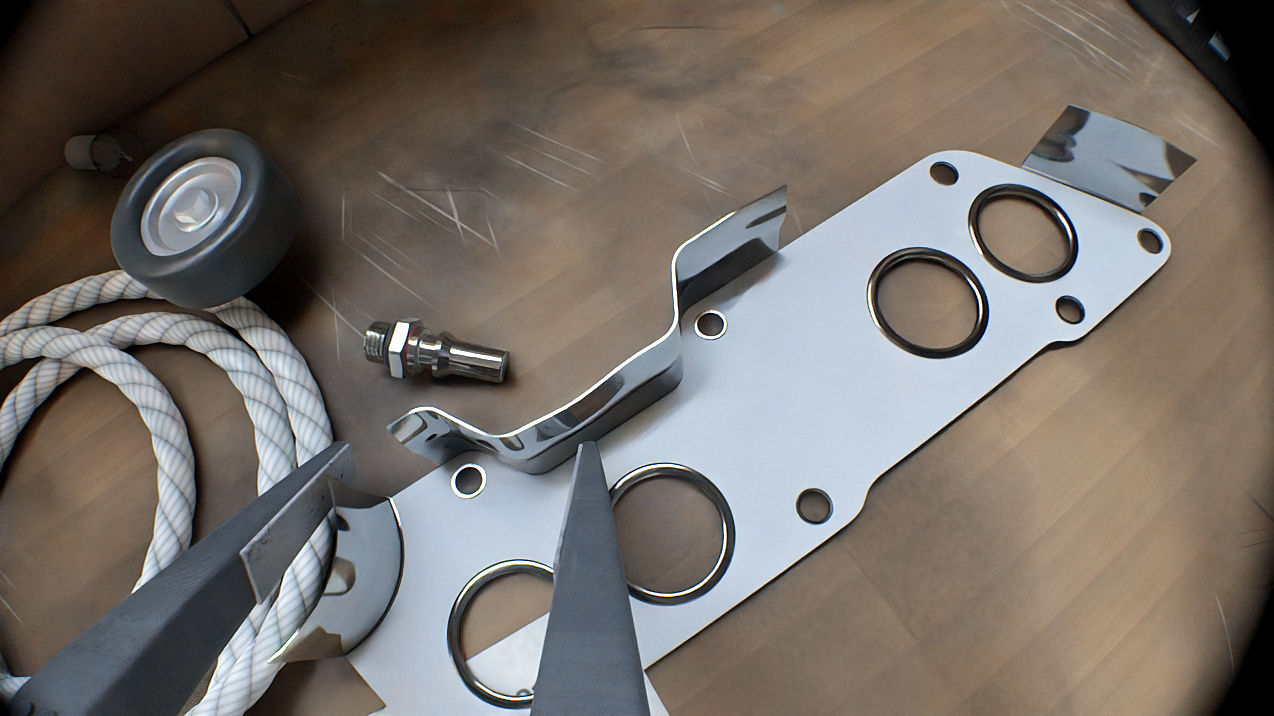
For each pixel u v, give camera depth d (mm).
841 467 180
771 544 175
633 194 223
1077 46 236
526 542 180
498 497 185
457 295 214
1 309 230
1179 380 184
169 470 185
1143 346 189
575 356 202
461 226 223
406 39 260
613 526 132
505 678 170
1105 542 170
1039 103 226
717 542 179
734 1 254
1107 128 182
